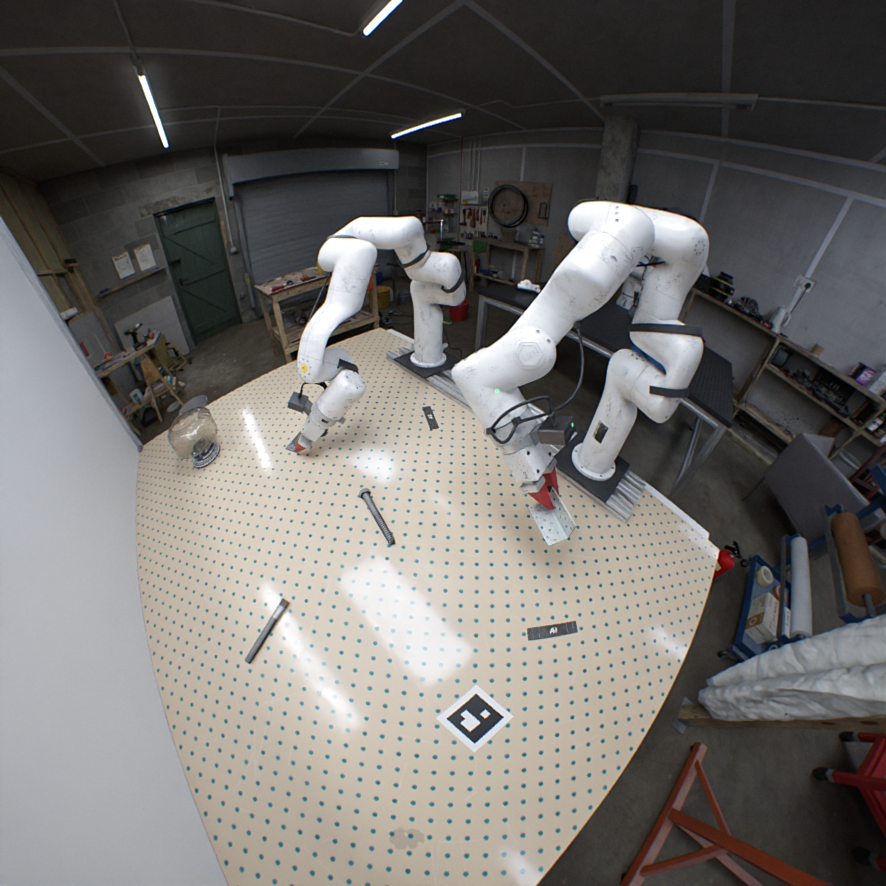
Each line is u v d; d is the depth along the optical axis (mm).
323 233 3469
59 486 292
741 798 358
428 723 351
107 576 340
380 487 697
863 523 556
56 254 1061
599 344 1332
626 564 549
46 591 185
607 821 443
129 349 1590
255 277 3212
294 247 3323
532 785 261
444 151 3179
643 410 488
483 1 476
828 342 1141
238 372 2497
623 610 476
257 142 1938
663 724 664
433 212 4201
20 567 158
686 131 1142
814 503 842
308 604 491
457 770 289
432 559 576
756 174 975
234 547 556
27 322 256
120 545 435
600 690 369
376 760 297
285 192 2664
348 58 878
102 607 284
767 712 323
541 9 478
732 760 468
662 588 496
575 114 1529
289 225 3042
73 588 239
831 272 904
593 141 1820
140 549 502
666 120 1115
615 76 835
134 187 1382
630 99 997
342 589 521
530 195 2851
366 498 651
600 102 1200
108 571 350
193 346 3146
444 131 2561
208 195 2031
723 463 1740
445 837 205
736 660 763
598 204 284
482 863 173
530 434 417
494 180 3046
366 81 1195
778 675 349
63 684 141
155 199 1624
